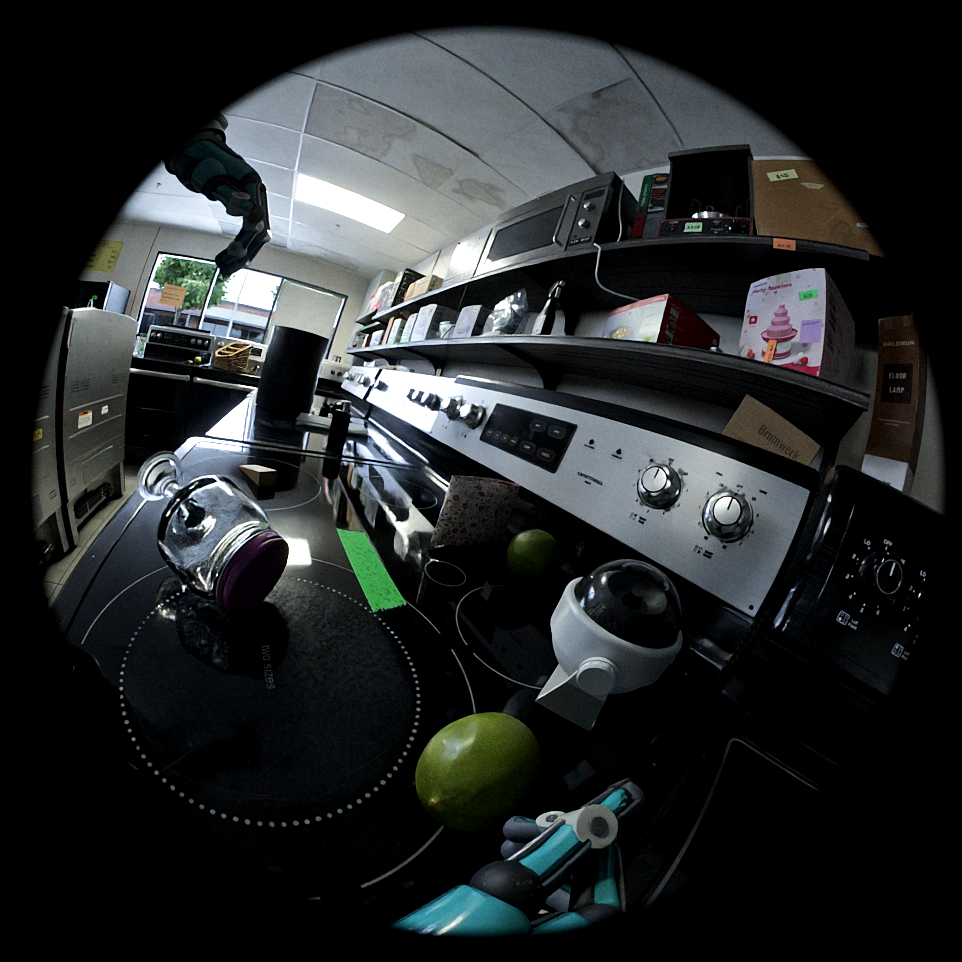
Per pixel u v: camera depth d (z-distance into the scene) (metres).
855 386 0.469
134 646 0.089
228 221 2.131
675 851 0.069
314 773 0.094
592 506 0.398
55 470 0.436
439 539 0.397
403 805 0.095
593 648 0.164
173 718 0.073
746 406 0.529
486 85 0.678
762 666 0.188
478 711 0.174
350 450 0.740
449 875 0.061
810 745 0.112
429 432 0.766
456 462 0.706
